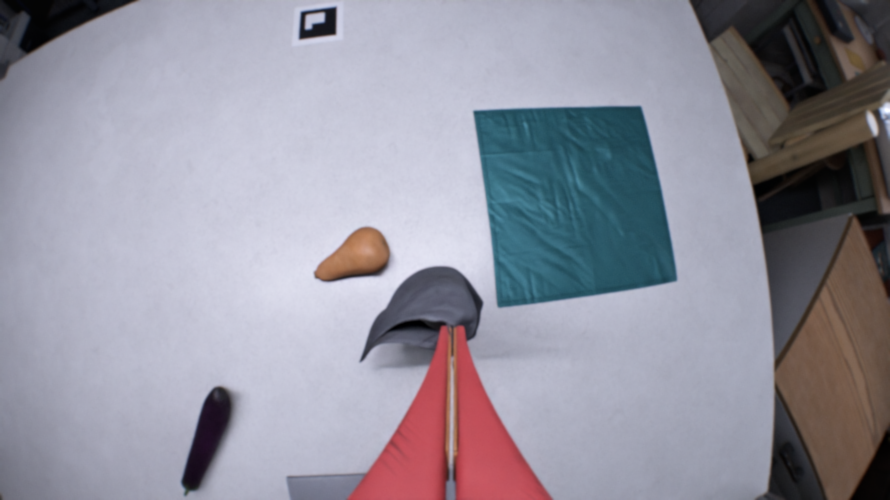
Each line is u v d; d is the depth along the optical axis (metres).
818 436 0.679
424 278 0.438
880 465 0.823
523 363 0.600
